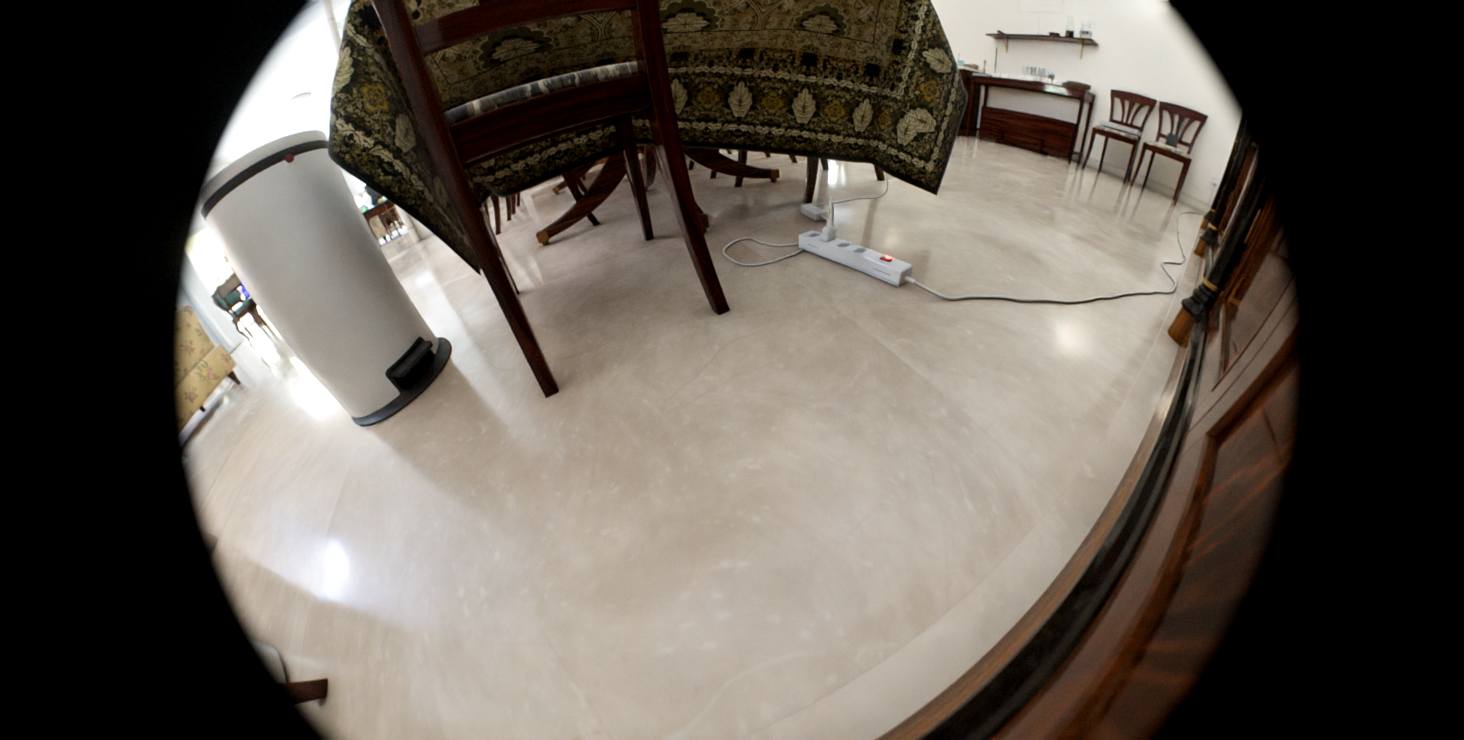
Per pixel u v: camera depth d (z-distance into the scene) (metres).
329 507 0.356
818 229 0.925
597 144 0.758
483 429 0.479
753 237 0.920
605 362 0.573
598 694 0.214
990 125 2.995
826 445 0.401
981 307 0.574
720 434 0.433
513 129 0.356
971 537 0.285
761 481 0.376
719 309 0.636
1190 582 0.075
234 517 0.297
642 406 0.485
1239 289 0.215
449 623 0.251
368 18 0.215
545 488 0.390
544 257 1.067
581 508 0.367
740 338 0.578
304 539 0.300
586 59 0.538
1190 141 1.245
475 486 0.395
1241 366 0.131
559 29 0.434
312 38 1.149
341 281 0.404
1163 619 0.075
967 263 0.711
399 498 0.378
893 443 0.389
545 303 0.786
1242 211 0.216
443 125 0.293
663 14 0.486
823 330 0.570
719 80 0.726
